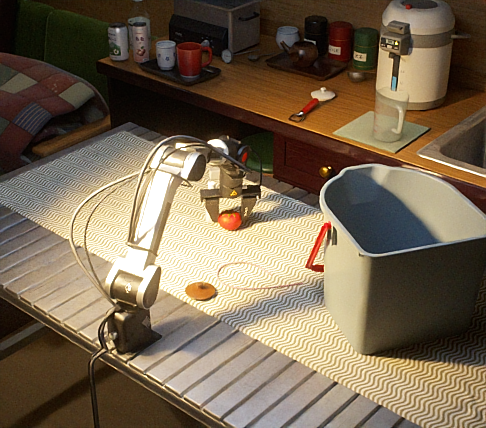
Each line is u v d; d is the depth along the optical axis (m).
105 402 2.800
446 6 2.550
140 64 2.921
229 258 2.135
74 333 1.904
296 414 1.673
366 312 1.753
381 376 1.765
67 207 2.346
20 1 3.897
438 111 2.641
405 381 1.752
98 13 3.805
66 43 3.706
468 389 1.732
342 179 1.945
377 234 2.046
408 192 1.984
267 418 1.662
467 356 1.819
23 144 3.057
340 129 2.516
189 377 1.762
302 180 2.666
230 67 2.951
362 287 1.724
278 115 2.612
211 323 1.914
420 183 1.960
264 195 2.406
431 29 2.505
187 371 1.777
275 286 2.026
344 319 1.852
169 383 1.746
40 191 2.422
